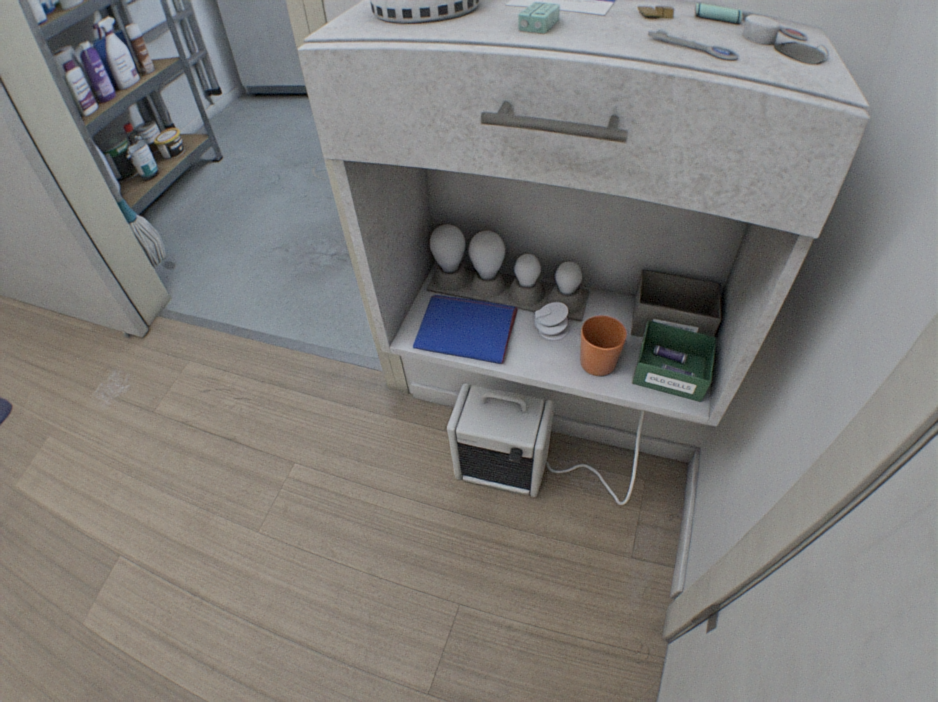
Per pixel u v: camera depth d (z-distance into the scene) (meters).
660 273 0.815
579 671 0.943
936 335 0.325
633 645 0.964
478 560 1.098
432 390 1.306
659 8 0.464
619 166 0.470
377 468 1.246
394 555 1.114
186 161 2.023
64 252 1.306
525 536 1.125
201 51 2.235
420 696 0.931
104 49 1.624
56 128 1.096
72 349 1.555
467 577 1.077
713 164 0.435
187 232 1.890
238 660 0.977
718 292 0.786
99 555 1.121
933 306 0.352
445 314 0.865
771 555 0.561
